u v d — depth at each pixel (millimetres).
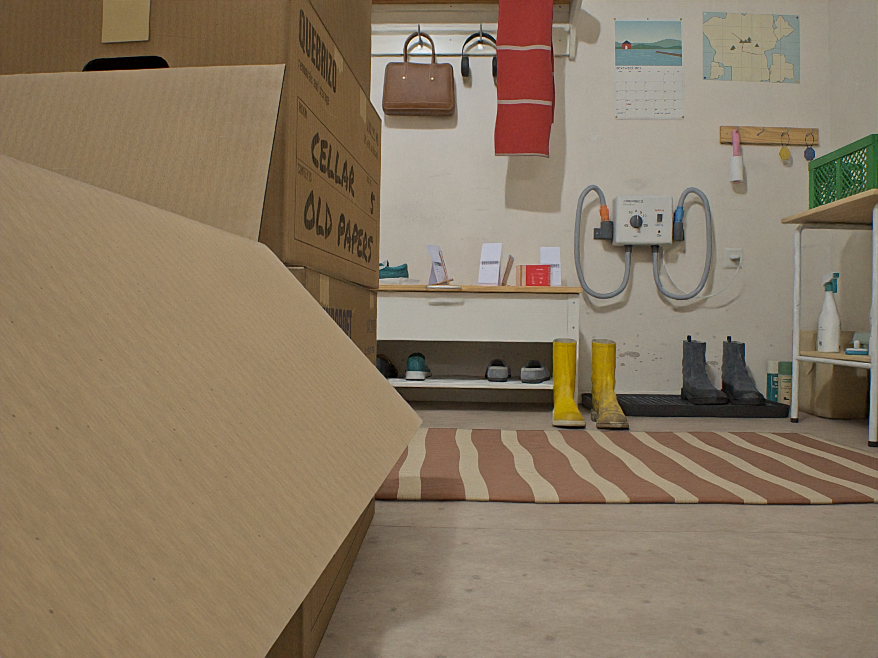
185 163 491
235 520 159
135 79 523
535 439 1885
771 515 1167
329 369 340
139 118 509
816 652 665
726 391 2640
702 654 667
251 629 132
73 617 99
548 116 2558
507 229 2827
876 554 957
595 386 2275
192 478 157
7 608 90
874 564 916
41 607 95
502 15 2558
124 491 133
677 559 947
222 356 233
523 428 2131
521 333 2437
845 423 2286
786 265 2785
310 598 632
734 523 1120
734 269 2793
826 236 2778
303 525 186
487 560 940
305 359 316
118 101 517
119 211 258
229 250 359
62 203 217
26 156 504
